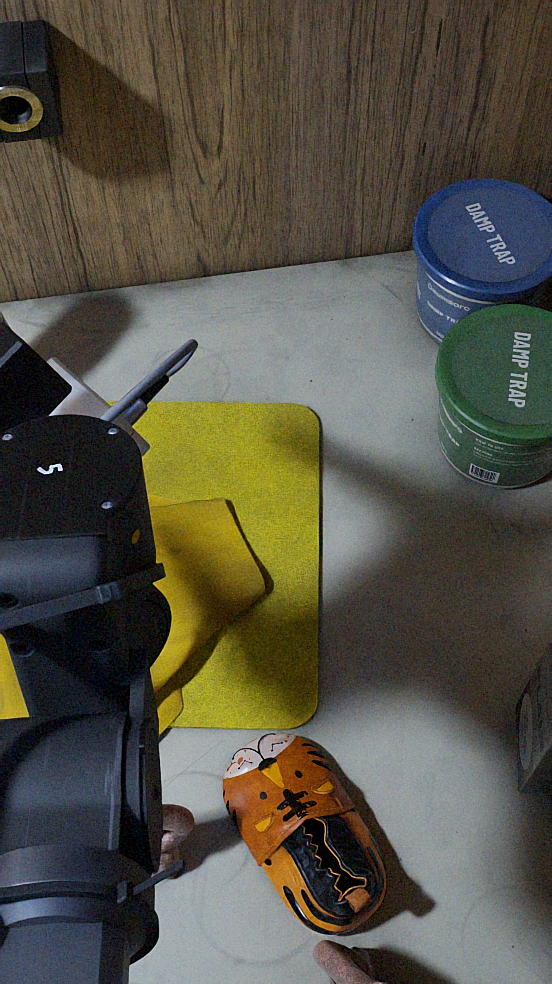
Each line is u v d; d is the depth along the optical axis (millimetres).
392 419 809
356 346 842
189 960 630
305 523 763
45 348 846
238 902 645
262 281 875
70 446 380
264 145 774
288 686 705
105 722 363
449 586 742
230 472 784
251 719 695
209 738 694
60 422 389
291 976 625
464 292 764
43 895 317
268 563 748
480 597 738
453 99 764
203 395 822
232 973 626
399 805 671
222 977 626
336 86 740
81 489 364
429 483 782
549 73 757
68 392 418
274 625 726
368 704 703
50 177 770
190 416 808
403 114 769
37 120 668
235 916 641
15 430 387
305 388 824
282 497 773
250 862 656
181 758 688
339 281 874
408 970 626
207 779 681
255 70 719
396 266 880
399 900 644
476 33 720
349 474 787
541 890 646
